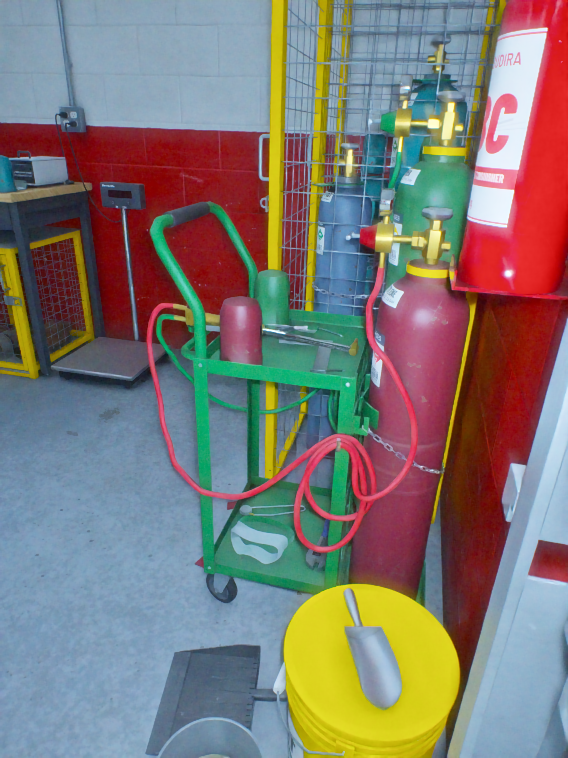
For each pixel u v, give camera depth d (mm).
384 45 2251
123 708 1193
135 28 2453
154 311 1293
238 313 1077
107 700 1208
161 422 1315
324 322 1425
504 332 1115
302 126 2460
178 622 1404
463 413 1591
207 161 2630
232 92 2470
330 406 1588
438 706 839
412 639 951
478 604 1006
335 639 945
